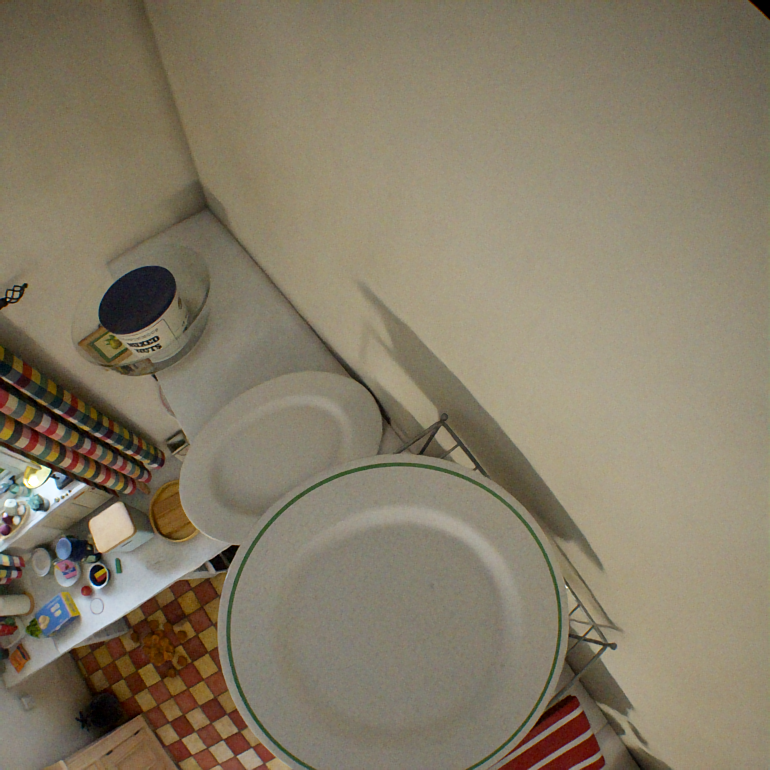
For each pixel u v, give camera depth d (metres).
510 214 0.211
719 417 0.155
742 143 0.075
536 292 0.236
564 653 0.302
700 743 0.273
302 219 0.485
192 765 2.004
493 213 0.223
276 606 0.326
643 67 0.086
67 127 0.504
